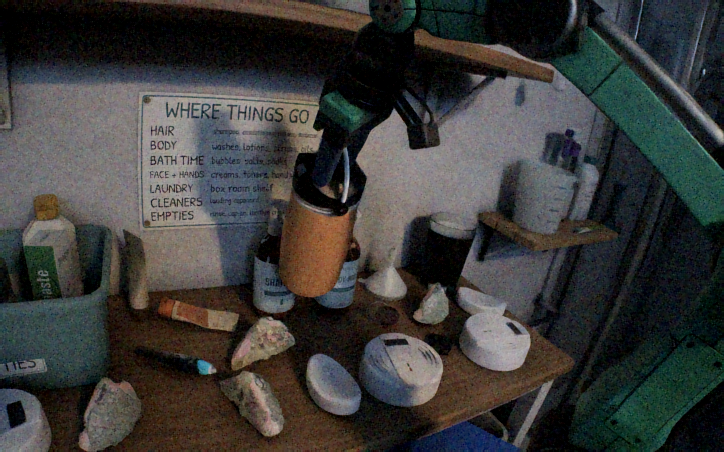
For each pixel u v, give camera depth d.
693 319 0.191
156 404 0.401
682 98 0.216
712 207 0.194
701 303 0.187
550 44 0.202
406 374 0.480
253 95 0.575
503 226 0.838
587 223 0.975
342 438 0.415
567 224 0.932
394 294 0.714
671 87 0.218
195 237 0.613
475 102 0.781
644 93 0.204
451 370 0.555
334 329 0.607
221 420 0.405
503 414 0.707
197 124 0.548
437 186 0.815
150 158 0.532
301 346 0.555
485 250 0.961
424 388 0.471
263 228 0.666
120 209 0.537
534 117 0.880
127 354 0.462
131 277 0.515
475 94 0.619
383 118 0.369
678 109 0.221
